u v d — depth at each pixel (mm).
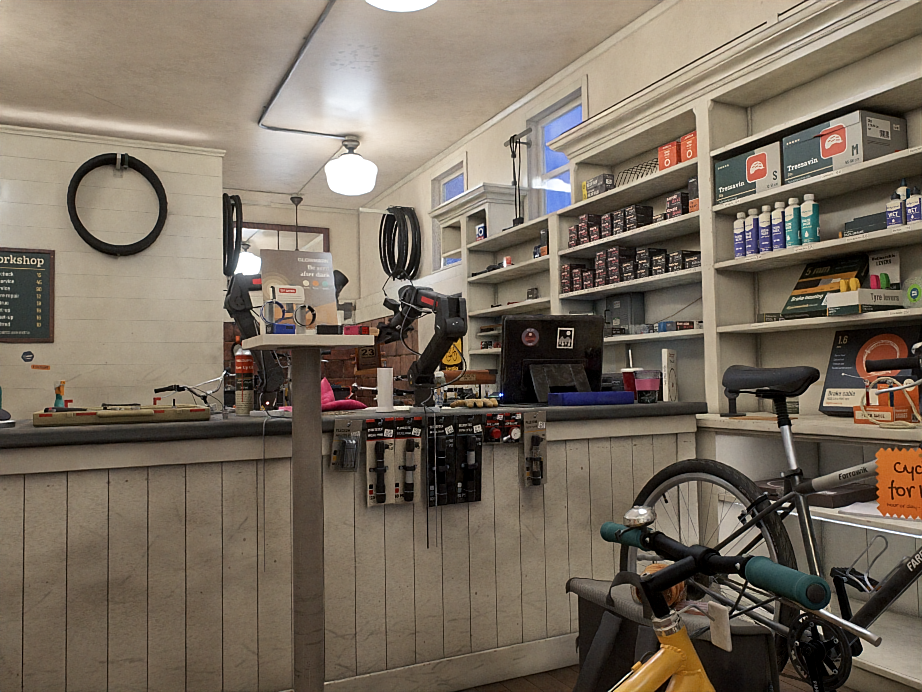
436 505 2283
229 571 2075
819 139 2756
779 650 1977
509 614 2452
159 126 5620
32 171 5266
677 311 3787
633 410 2668
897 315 2463
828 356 3001
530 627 2484
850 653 1761
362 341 1863
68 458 1904
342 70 4671
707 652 1388
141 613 1973
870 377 2690
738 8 3449
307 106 5269
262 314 1877
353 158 5764
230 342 7751
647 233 3686
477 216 5456
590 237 4068
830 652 1827
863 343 2769
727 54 3028
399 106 5303
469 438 2344
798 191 2891
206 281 5742
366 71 4693
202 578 2044
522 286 5180
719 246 3256
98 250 5363
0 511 1847
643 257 3642
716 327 3190
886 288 2646
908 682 2136
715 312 3192
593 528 2615
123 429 1941
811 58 2860
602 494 2639
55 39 4182
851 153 2636
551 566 2533
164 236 5626
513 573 2467
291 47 4337
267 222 8044
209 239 5768
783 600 1952
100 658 1925
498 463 2464
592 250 4151
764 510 2053
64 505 1908
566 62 4615
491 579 2430
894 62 2756
